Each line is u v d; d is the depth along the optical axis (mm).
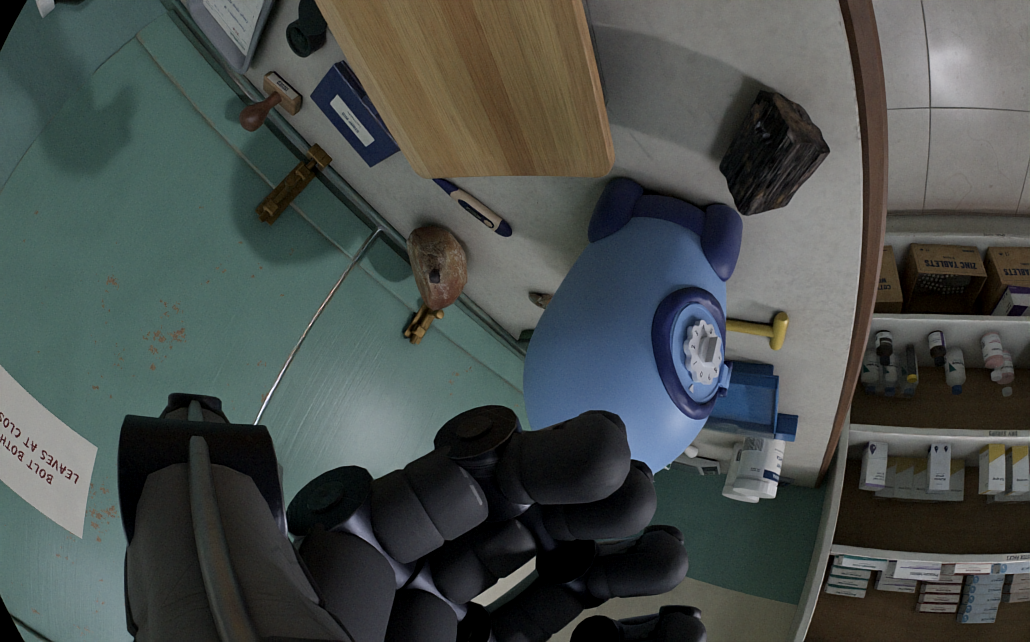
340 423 395
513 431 51
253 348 308
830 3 101
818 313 291
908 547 598
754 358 400
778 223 232
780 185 165
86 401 128
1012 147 478
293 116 298
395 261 453
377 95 177
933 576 400
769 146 151
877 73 117
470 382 569
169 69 161
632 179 253
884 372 840
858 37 107
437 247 371
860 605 585
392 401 458
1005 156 515
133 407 180
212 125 232
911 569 440
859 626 549
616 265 205
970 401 678
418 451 488
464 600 51
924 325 710
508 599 59
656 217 230
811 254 241
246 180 285
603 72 186
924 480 627
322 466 370
